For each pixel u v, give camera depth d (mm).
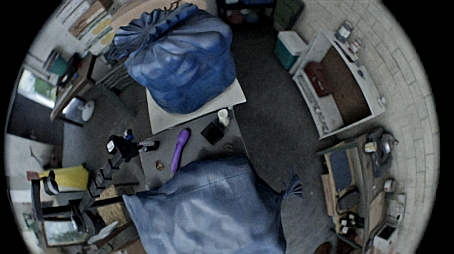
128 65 475
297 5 838
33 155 1054
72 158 1737
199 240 509
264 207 506
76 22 383
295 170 1438
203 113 844
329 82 1114
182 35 398
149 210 563
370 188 653
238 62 1631
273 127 1507
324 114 1228
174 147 803
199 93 699
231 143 778
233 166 547
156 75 481
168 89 602
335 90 1157
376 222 589
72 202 420
